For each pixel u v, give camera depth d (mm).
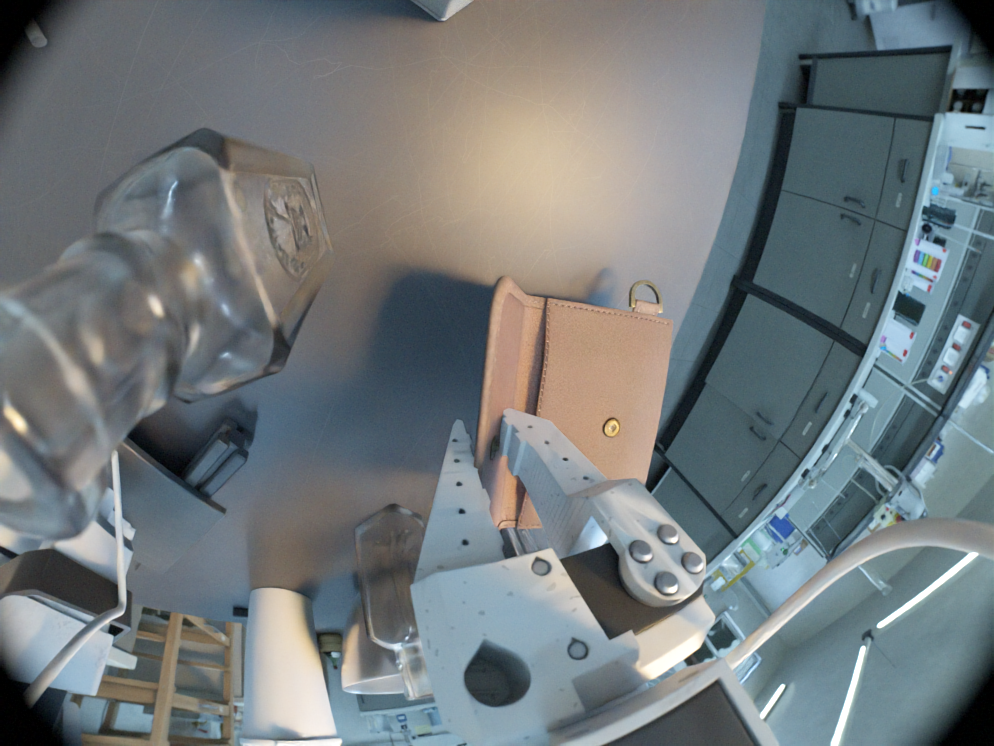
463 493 86
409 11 75
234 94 68
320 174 102
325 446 166
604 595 59
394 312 143
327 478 177
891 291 662
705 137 144
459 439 108
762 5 90
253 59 63
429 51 88
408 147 109
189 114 63
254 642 165
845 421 1249
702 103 131
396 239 127
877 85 507
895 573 1518
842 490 1184
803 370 1111
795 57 827
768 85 914
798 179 1027
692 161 151
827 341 999
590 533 84
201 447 132
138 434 112
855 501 1078
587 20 93
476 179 125
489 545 72
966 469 1033
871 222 711
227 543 175
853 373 870
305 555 209
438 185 121
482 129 114
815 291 1048
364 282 131
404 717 1583
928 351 732
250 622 183
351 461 177
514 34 92
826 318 1001
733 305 1564
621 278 177
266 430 147
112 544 70
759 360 1342
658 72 116
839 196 837
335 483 181
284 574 215
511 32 91
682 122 136
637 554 60
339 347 142
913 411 808
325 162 100
